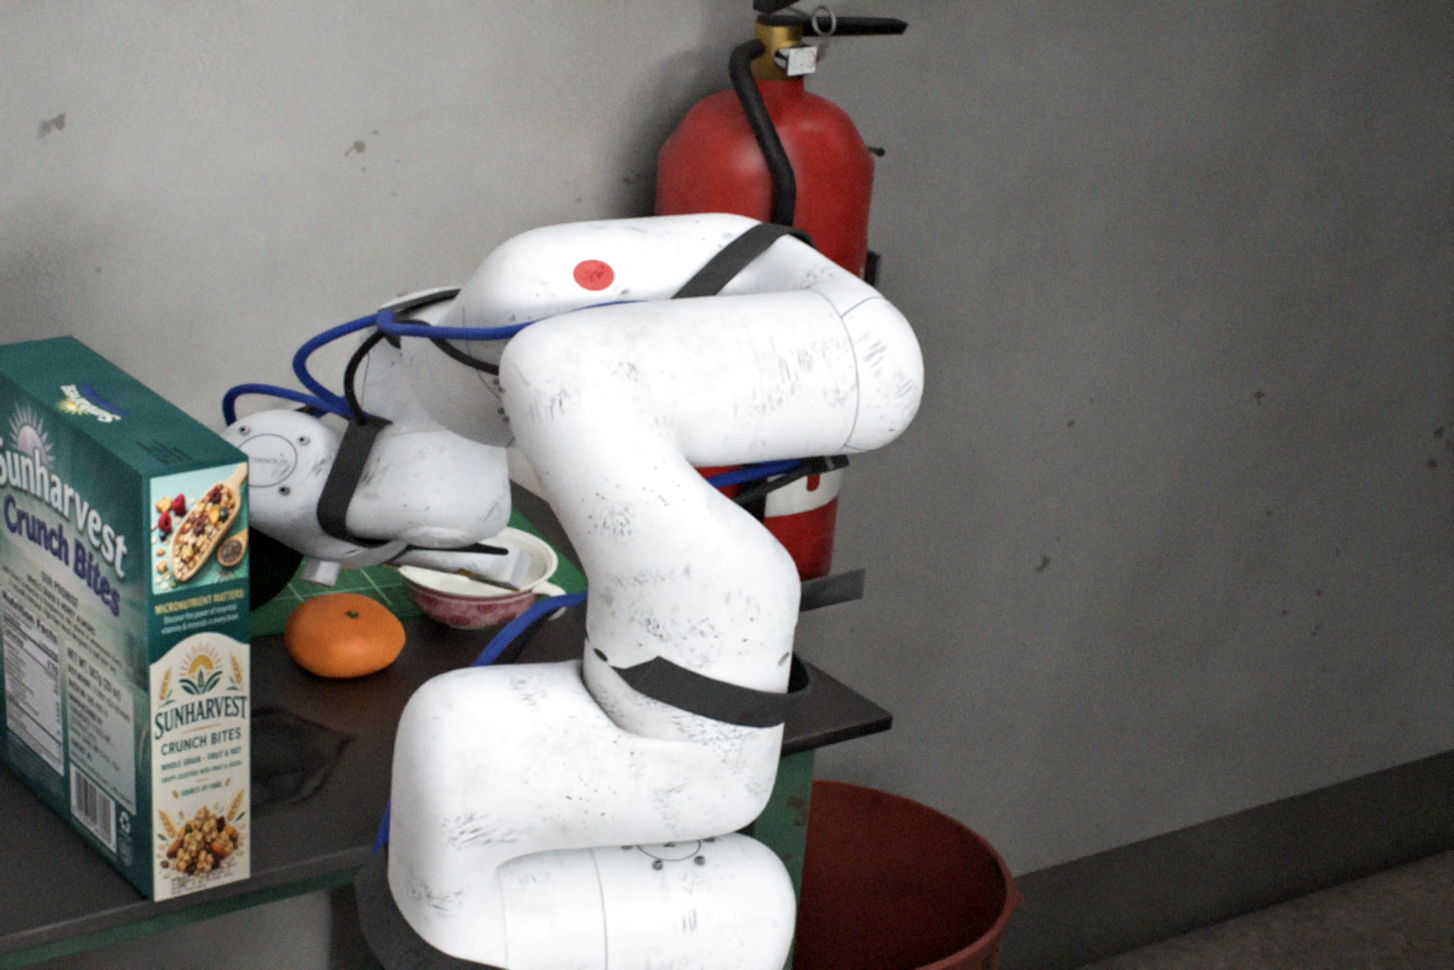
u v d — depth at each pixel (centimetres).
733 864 135.4
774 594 125.5
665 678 125.8
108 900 160.6
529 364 123.5
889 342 127.7
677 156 217.8
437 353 142.7
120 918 160.3
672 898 133.6
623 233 136.2
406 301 152.8
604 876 133.7
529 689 128.6
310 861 165.7
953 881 255.1
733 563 123.5
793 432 127.2
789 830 190.0
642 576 123.5
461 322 138.5
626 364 123.5
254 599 193.6
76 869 163.4
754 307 127.5
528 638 133.5
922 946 260.7
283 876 165.1
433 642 191.6
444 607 190.4
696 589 123.5
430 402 145.7
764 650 126.5
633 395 122.9
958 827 252.8
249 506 159.2
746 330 126.1
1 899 160.2
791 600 126.7
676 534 122.2
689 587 123.5
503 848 128.8
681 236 136.7
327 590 197.5
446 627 193.8
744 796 130.4
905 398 128.3
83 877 162.7
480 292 135.5
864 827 259.5
